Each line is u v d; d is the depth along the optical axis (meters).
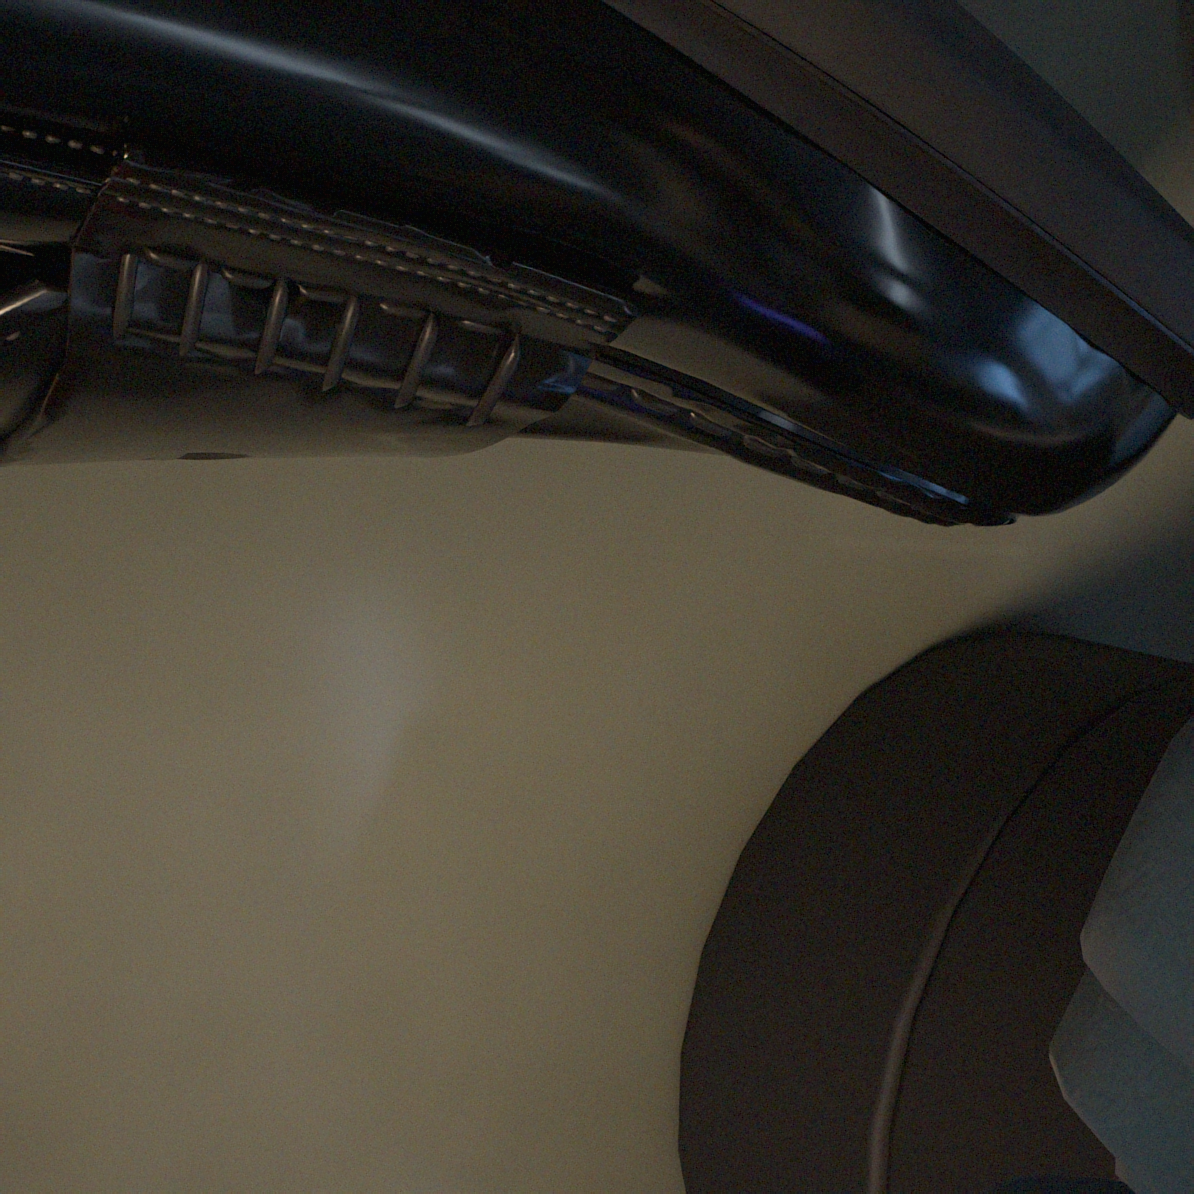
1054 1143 0.297
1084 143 0.223
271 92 0.193
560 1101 0.329
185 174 0.196
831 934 0.326
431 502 0.303
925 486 0.256
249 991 0.297
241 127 0.195
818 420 0.235
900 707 0.344
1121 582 0.381
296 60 0.191
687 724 0.332
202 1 0.187
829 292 0.218
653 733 0.329
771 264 0.214
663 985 0.337
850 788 0.336
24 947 0.278
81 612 0.277
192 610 0.285
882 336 0.223
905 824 0.327
